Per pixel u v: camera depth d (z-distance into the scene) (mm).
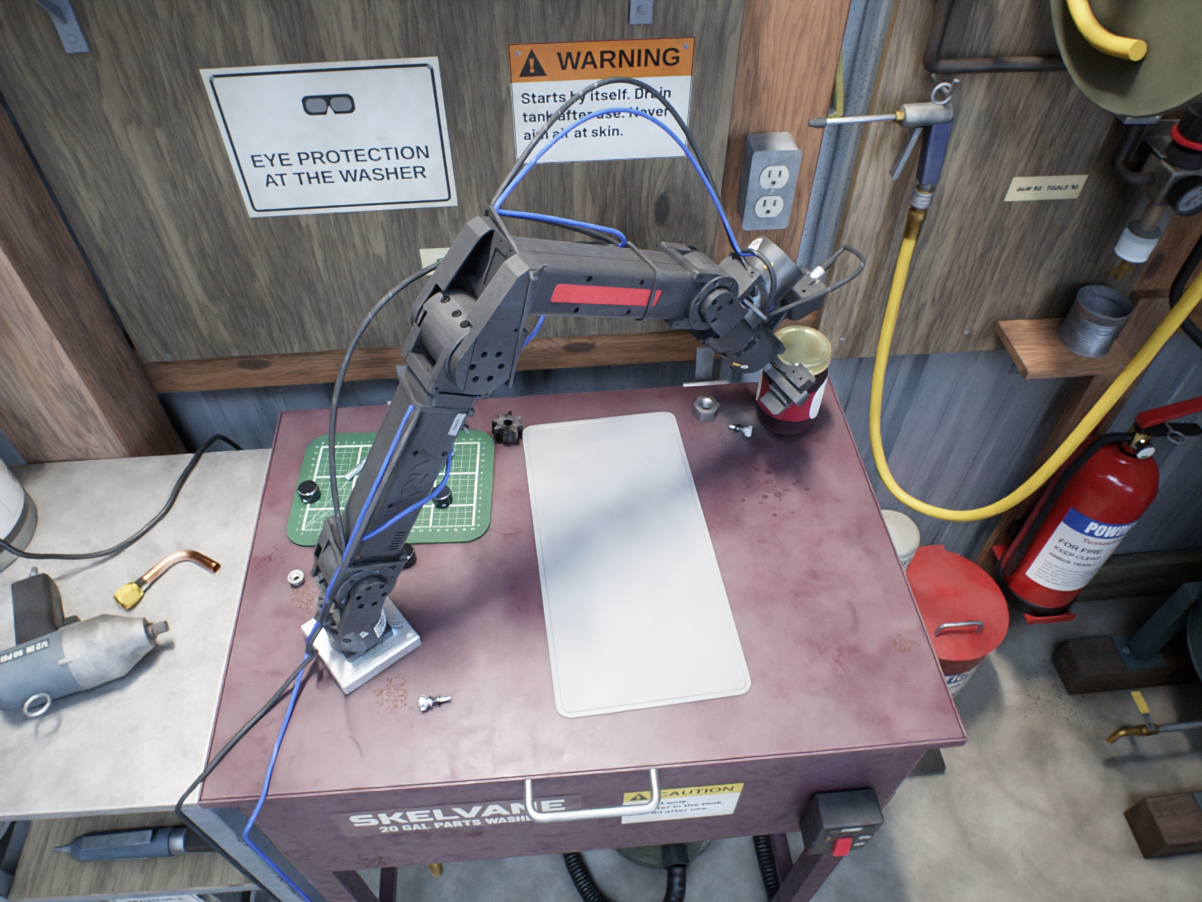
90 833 1143
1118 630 1901
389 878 1412
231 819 976
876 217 1079
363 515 726
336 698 854
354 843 942
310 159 961
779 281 845
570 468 1051
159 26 838
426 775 802
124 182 962
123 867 1143
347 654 855
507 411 1119
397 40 870
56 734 866
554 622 909
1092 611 1934
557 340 1216
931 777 1687
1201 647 1497
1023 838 1606
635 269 730
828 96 970
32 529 1030
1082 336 1164
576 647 889
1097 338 1155
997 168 1037
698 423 1103
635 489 1028
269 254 1052
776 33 911
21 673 843
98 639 863
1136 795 1656
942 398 1433
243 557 1011
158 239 1022
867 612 916
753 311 852
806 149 1019
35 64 854
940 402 1440
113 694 895
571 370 1315
